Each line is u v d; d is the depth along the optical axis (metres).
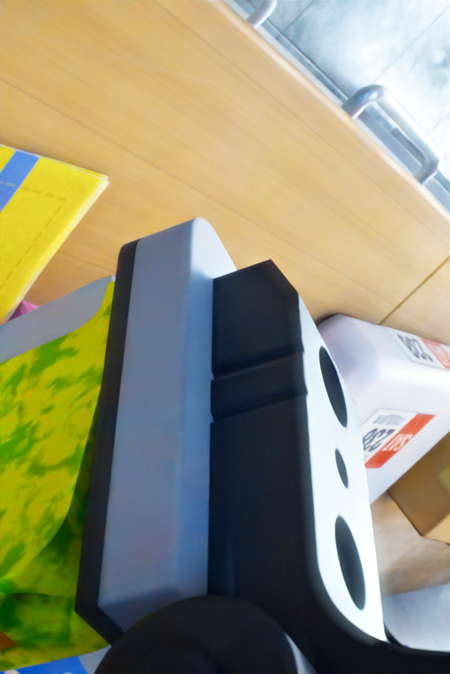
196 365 0.068
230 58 0.322
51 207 0.323
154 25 0.292
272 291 0.074
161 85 0.314
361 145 0.408
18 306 0.354
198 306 0.073
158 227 0.372
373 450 0.575
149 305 0.073
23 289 0.345
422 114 2.201
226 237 0.403
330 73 1.896
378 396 0.511
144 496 0.059
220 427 0.067
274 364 0.069
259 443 0.064
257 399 0.067
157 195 0.357
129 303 0.074
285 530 0.058
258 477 0.062
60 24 0.271
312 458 0.062
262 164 0.379
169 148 0.340
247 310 0.074
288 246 0.437
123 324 0.072
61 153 0.311
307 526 0.058
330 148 0.397
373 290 0.522
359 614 0.061
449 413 0.611
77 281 0.368
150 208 0.360
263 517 0.060
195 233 0.078
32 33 0.267
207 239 0.081
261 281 0.076
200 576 0.057
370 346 0.496
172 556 0.055
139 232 0.367
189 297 0.072
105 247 0.362
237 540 0.059
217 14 0.303
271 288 0.075
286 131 0.371
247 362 0.070
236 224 0.400
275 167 0.385
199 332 0.071
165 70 0.310
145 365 0.068
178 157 0.347
